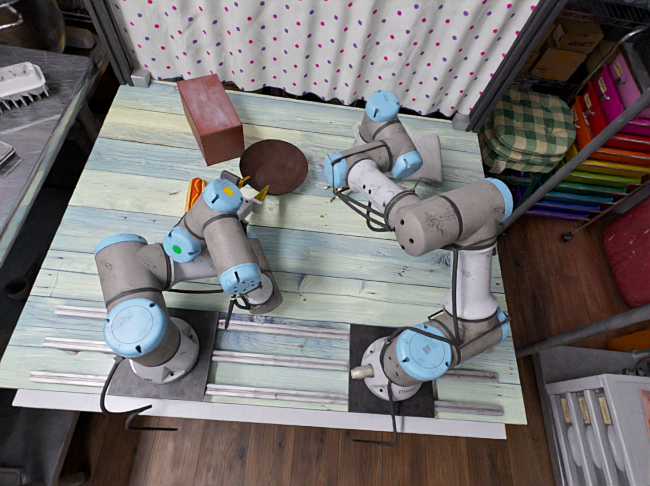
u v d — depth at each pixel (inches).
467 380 31.67
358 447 58.85
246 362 30.14
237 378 30.25
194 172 38.53
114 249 24.64
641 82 49.76
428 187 41.29
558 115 58.58
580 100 62.44
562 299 74.98
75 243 33.66
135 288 23.76
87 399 28.44
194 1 36.24
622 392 46.95
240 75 42.63
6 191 31.53
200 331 30.53
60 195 59.04
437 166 42.00
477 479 58.84
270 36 39.39
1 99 34.01
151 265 25.32
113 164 37.81
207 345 30.11
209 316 31.15
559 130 57.31
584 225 75.34
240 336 31.75
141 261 24.99
